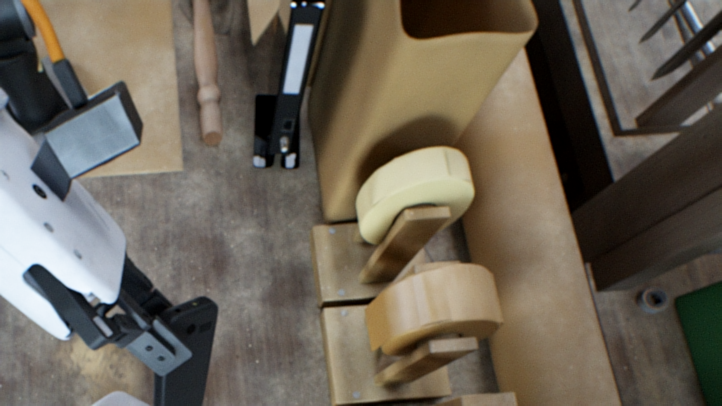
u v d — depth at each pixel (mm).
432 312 339
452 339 359
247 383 508
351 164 440
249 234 547
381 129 392
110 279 228
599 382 405
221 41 608
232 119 582
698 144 407
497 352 469
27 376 510
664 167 437
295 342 518
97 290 217
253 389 506
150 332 267
